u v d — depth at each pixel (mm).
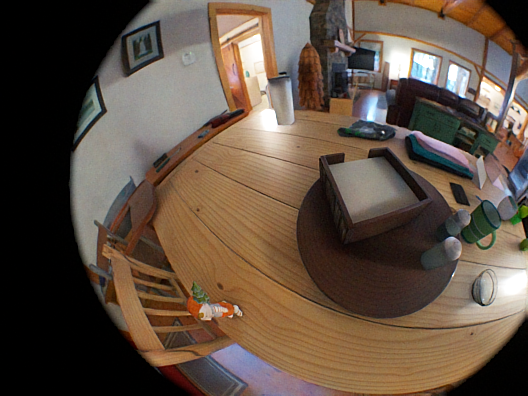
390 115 2235
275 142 595
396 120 2255
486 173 418
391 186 274
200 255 259
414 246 233
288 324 176
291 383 257
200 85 909
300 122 734
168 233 287
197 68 774
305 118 773
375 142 568
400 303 163
